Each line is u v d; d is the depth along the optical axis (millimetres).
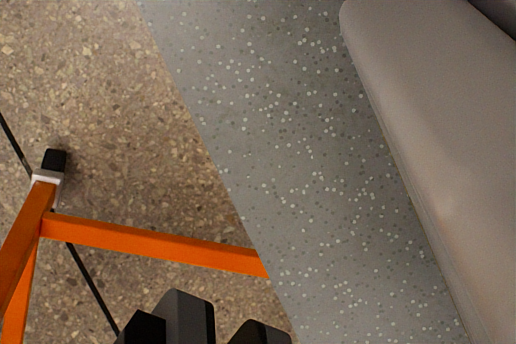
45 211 1233
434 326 482
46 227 1206
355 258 470
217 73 441
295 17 434
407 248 469
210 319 169
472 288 179
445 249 206
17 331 1247
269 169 455
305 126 450
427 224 287
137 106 1374
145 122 1381
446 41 283
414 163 233
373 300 477
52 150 1351
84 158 1394
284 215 462
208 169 1404
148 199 1415
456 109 233
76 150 1390
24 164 1395
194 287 1459
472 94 237
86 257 1440
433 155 220
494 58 254
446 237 200
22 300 1234
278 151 453
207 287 1459
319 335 482
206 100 445
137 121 1380
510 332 158
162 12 432
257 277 1457
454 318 481
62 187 1406
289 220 463
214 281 1457
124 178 1405
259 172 456
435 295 477
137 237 1213
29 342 1478
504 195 185
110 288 1456
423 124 238
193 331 164
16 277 1067
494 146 206
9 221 1419
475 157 205
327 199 461
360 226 465
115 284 1454
